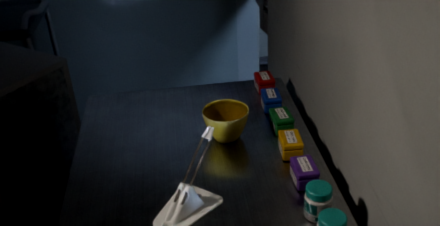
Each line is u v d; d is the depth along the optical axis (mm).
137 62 2497
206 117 1054
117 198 948
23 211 1564
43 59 1564
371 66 790
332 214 790
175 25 2424
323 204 840
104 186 982
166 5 2369
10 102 1429
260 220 876
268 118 1176
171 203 884
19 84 1440
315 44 1091
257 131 1129
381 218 814
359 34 827
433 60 598
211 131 906
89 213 915
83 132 1163
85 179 1005
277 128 1095
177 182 981
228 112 1128
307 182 929
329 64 1006
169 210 880
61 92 1581
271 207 904
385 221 799
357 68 852
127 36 2423
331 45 980
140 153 1076
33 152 1543
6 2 2230
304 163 947
